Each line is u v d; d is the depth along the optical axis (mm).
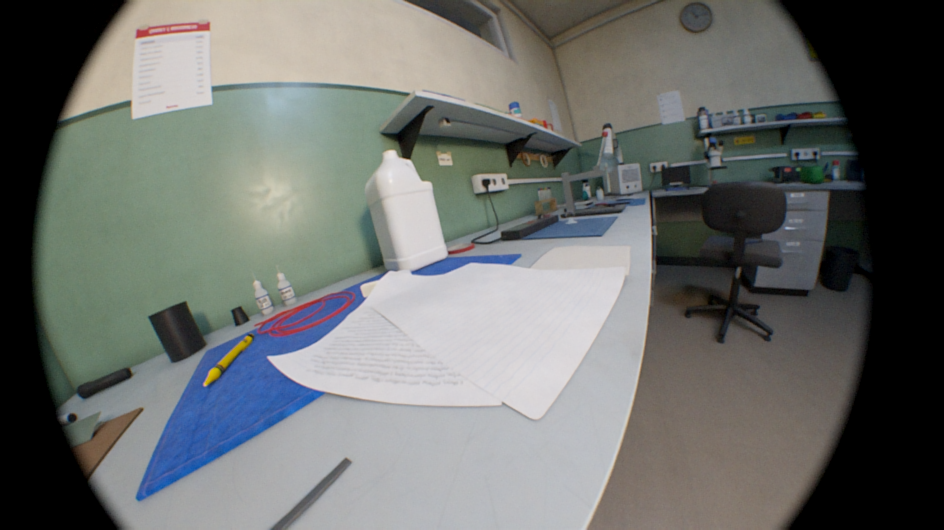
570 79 1827
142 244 268
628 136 1681
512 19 1250
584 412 92
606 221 551
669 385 713
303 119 503
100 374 177
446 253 527
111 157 188
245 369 189
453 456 88
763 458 265
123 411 108
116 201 214
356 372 164
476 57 976
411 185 450
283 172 490
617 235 400
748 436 352
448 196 894
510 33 1220
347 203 623
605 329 149
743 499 219
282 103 456
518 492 66
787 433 259
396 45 664
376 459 91
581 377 115
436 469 83
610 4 1158
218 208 389
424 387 139
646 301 164
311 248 561
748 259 624
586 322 163
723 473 317
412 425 111
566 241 450
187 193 333
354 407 131
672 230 1669
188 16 213
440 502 68
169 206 306
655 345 962
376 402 133
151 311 285
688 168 1248
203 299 374
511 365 141
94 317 181
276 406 131
